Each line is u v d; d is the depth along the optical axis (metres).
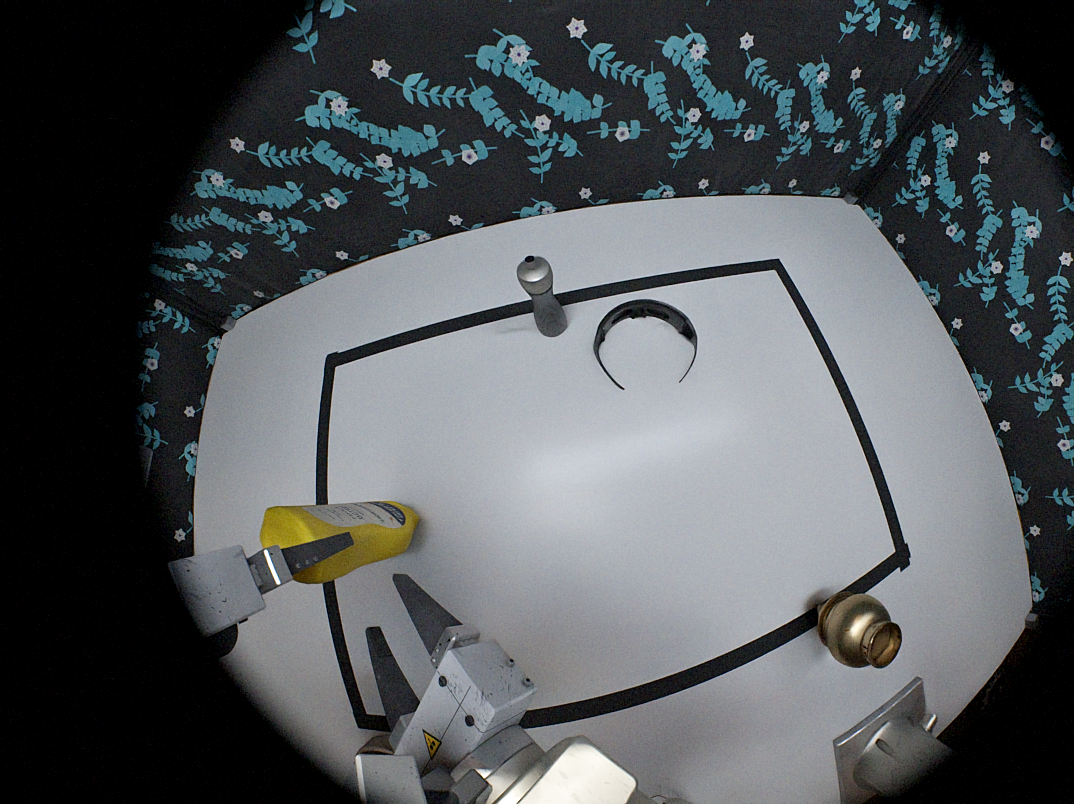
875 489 0.371
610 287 0.470
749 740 0.237
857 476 0.377
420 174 0.370
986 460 0.397
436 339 0.416
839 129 0.449
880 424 0.411
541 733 0.235
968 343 0.465
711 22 0.261
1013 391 0.372
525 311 0.443
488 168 0.409
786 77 0.345
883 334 0.482
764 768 0.217
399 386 0.385
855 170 0.565
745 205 0.585
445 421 0.372
